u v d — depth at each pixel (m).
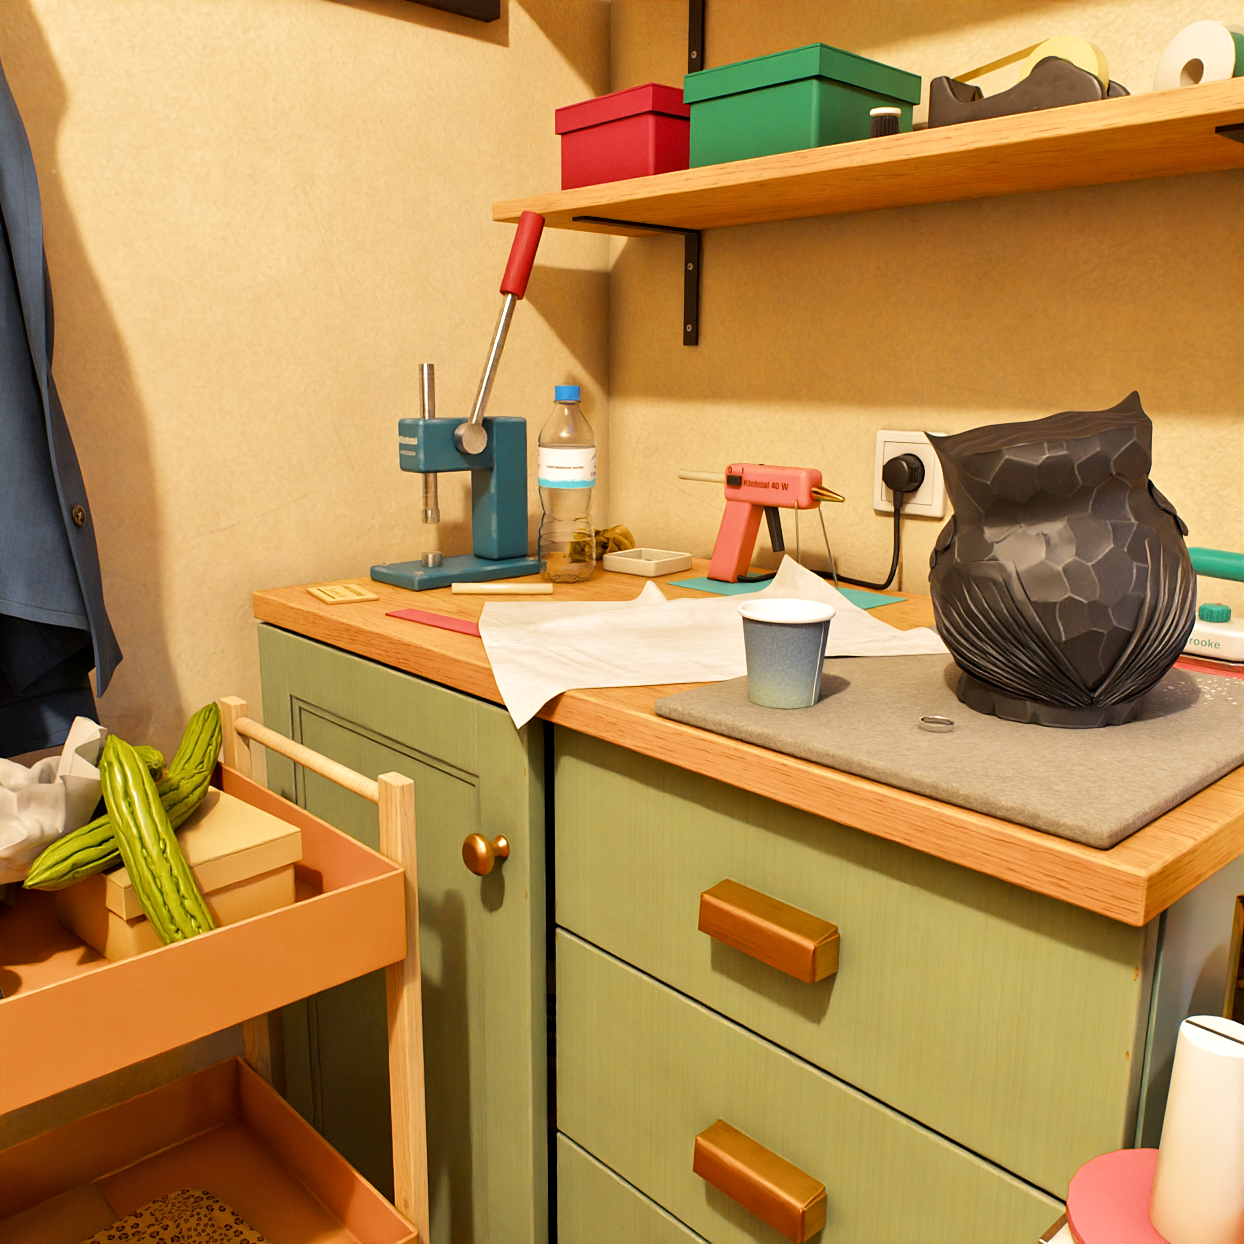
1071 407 1.044
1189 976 0.589
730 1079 0.768
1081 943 0.567
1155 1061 0.574
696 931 0.773
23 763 1.073
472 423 1.177
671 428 1.419
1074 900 0.543
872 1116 0.682
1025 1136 0.606
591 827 0.840
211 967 0.729
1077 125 0.788
